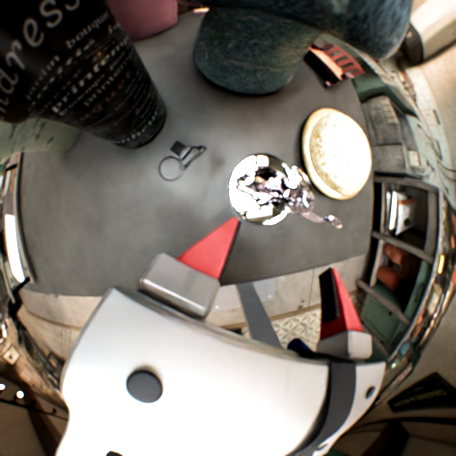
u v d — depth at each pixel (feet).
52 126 0.262
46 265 0.550
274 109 0.488
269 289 4.039
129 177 0.509
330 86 0.455
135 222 0.552
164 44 0.354
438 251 1.163
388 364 2.394
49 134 0.272
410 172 2.176
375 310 3.520
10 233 0.450
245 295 2.977
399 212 2.749
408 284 3.144
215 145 0.510
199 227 0.578
